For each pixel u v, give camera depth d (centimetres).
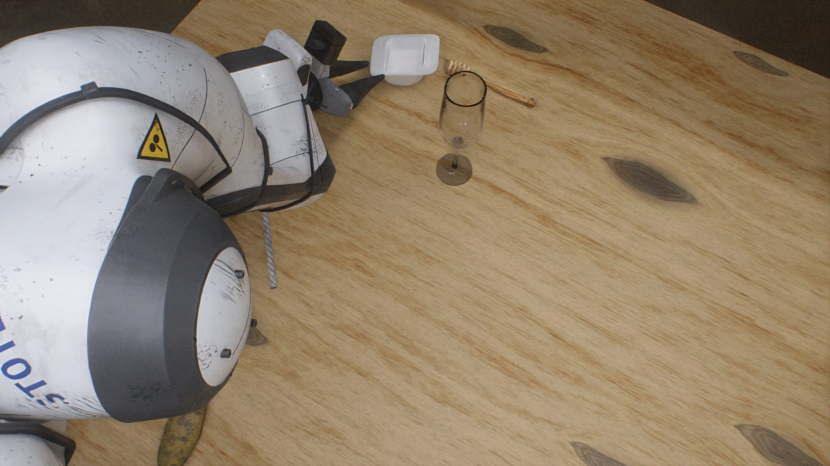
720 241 83.9
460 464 72.8
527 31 98.0
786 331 79.1
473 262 82.7
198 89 34.4
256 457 73.1
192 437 71.5
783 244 83.8
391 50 93.4
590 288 81.3
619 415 75.0
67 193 25.7
